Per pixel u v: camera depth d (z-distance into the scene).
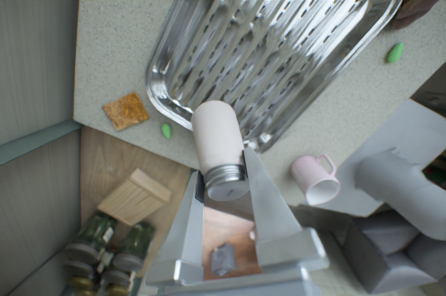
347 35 0.211
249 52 0.222
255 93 0.255
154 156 0.375
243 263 2.391
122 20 0.200
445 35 0.212
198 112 0.170
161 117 0.275
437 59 0.230
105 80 0.239
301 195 0.388
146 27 0.205
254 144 0.295
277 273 0.062
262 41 0.218
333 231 1.991
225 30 0.207
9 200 0.237
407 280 1.279
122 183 0.387
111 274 0.450
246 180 0.121
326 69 0.226
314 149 0.317
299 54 0.225
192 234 0.105
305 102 0.243
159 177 0.410
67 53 0.235
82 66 0.227
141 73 0.236
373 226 1.274
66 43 0.226
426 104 0.756
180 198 0.452
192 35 0.211
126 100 0.252
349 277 1.519
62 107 0.271
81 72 0.231
